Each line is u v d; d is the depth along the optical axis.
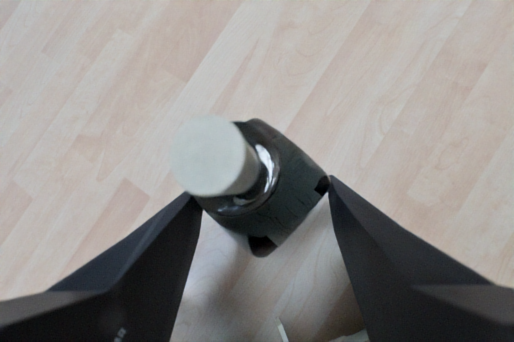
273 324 0.137
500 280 0.122
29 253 0.171
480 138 0.133
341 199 0.089
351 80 0.150
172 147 0.051
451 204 0.131
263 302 0.140
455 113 0.137
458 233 0.128
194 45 0.173
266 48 0.163
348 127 0.146
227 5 0.173
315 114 0.151
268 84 0.159
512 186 0.127
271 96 0.157
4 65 0.202
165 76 0.174
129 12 0.188
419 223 0.132
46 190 0.177
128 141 0.171
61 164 0.178
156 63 0.176
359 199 0.087
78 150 0.177
